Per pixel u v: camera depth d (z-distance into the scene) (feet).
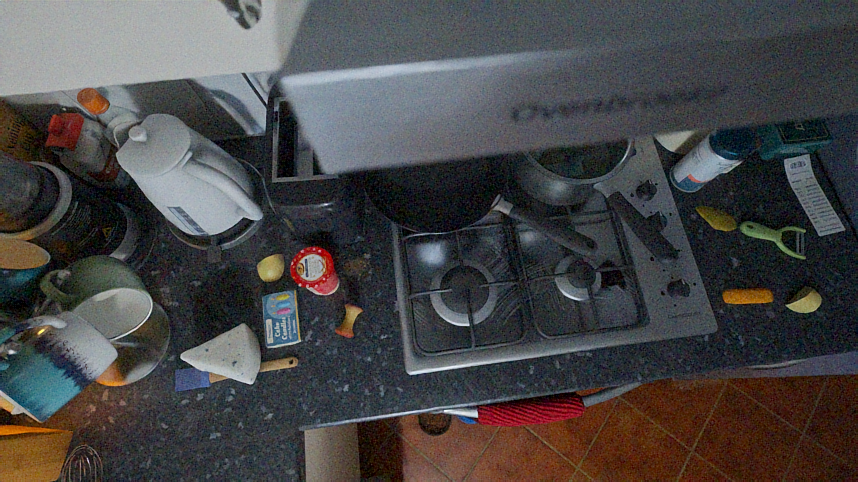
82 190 2.318
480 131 0.369
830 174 3.004
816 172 2.973
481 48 0.286
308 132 0.337
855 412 5.274
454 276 2.608
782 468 5.060
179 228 2.609
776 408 5.277
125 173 2.827
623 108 0.365
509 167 2.611
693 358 2.554
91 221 2.353
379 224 2.810
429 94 0.313
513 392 2.480
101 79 1.079
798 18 0.298
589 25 0.289
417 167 2.773
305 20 0.276
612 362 2.541
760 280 2.716
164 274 2.684
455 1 0.281
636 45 0.295
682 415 5.238
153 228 2.783
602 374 2.518
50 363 1.695
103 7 0.898
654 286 2.670
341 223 2.383
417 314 2.609
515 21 0.285
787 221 2.850
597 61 0.304
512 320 2.604
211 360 2.270
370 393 2.469
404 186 2.727
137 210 2.823
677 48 0.302
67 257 2.405
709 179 2.742
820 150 3.054
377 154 0.382
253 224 2.721
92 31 0.948
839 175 2.944
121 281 2.069
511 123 0.364
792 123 2.868
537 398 3.162
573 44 0.290
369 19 0.279
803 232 2.802
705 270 2.733
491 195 2.676
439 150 0.389
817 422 5.231
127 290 2.336
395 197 2.702
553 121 0.369
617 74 0.321
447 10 0.282
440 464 5.031
